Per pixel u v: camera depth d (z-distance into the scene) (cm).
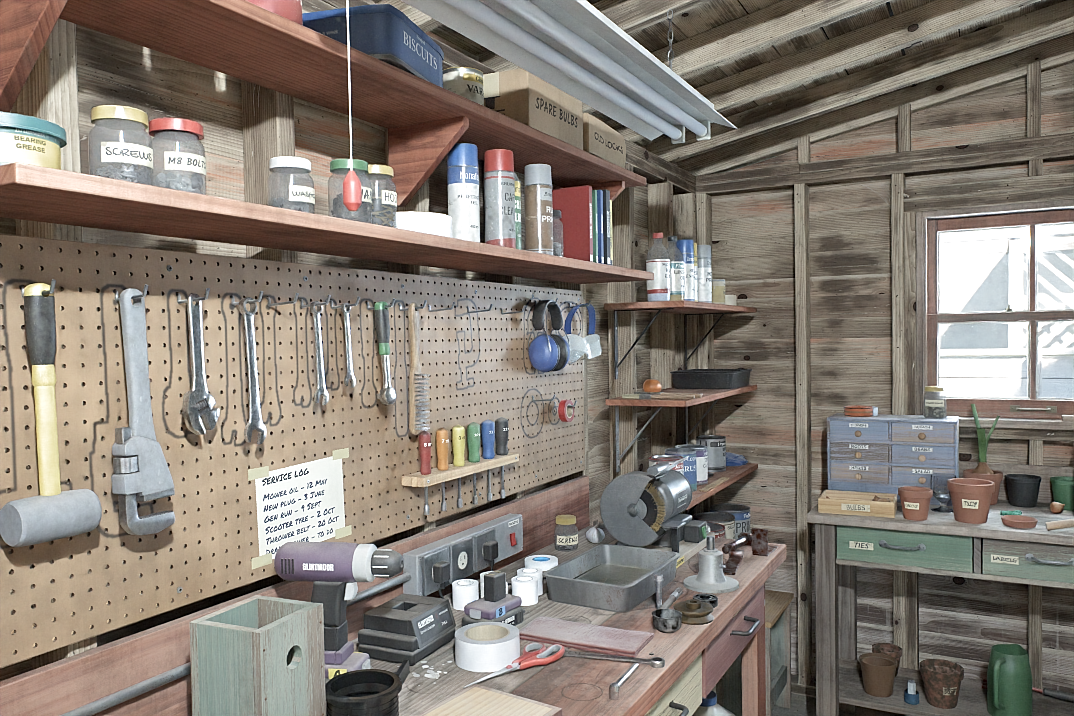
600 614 171.1
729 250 355.9
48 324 102.9
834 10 216.0
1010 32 267.1
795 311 334.7
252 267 137.7
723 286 311.4
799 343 334.3
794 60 260.3
